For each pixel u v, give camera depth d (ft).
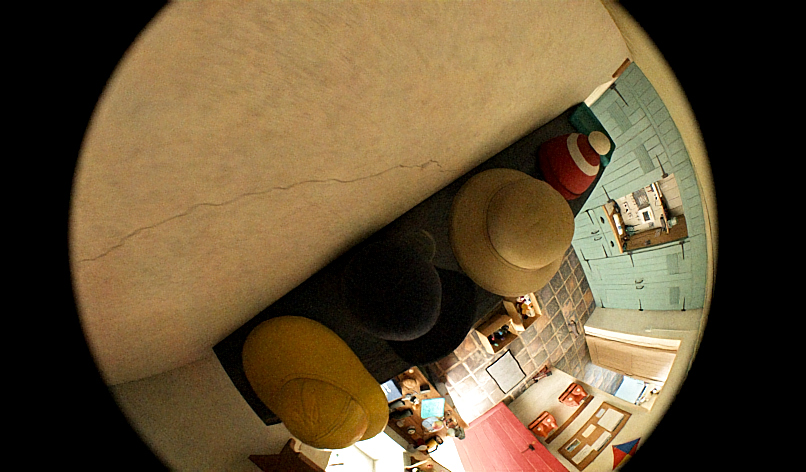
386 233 1.309
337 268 1.270
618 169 3.446
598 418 1.933
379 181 0.667
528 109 0.836
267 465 0.714
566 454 1.658
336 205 0.626
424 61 0.278
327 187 0.500
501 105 0.626
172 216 0.200
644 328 2.780
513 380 6.356
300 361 1.063
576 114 1.417
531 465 2.099
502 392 6.286
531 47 0.315
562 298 6.977
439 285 1.094
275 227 0.491
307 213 0.548
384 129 0.423
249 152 0.247
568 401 3.676
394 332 0.951
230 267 0.478
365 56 0.217
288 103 0.221
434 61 0.287
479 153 1.112
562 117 1.549
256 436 1.067
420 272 1.011
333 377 1.065
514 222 0.973
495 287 1.212
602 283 5.995
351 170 0.500
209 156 0.193
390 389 3.637
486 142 0.984
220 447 0.564
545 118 1.299
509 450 3.359
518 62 0.378
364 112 0.336
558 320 6.801
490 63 0.350
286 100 0.215
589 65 0.538
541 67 0.443
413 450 3.036
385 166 0.595
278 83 0.182
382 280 0.961
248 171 0.277
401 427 3.690
